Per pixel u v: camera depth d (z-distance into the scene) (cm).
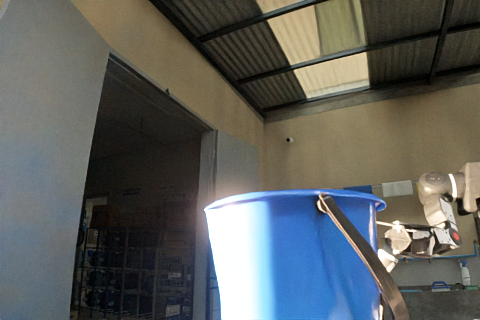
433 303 228.0
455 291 223.1
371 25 257.3
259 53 296.8
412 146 325.4
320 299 31.2
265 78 344.9
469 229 277.5
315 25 448.0
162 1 226.4
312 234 33.0
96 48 152.7
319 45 439.4
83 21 141.5
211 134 281.1
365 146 349.4
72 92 133.9
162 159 489.8
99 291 438.2
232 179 280.2
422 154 318.2
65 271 122.7
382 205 42.3
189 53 257.2
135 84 205.9
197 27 258.0
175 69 234.0
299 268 32.2
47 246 114.1
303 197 34.1
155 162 495.0
